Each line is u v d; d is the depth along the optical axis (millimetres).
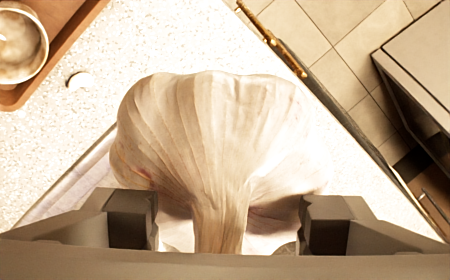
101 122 478
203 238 101
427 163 2047
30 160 479
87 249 65
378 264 62
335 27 1598
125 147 122
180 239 121
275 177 111
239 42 470
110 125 484
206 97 115
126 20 421
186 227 117
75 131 475
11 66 378
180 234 119
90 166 503
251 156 109
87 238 94
